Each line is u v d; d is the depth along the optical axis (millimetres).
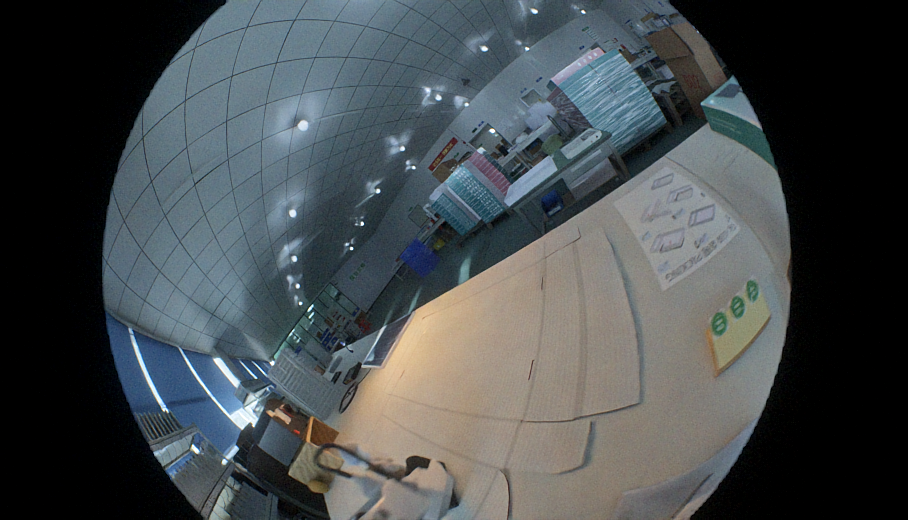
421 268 5545
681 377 71
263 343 6153
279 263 4537
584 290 300
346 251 12036
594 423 138
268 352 7444
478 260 3169
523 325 378
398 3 732
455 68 3777
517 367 312
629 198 302
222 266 1996
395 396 562
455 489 176
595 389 170
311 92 1560
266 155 1768
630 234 263
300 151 2489
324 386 1051
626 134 1087
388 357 879
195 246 1079
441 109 6191
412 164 9995
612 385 153
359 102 2710
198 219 980
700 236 104
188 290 1071
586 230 394
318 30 576
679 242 147
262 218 2685
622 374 150
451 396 383
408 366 658
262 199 2361
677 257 146
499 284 575
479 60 3950
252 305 3932
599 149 904
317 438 576
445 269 4447
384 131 4624
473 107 7764
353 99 2493
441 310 797
